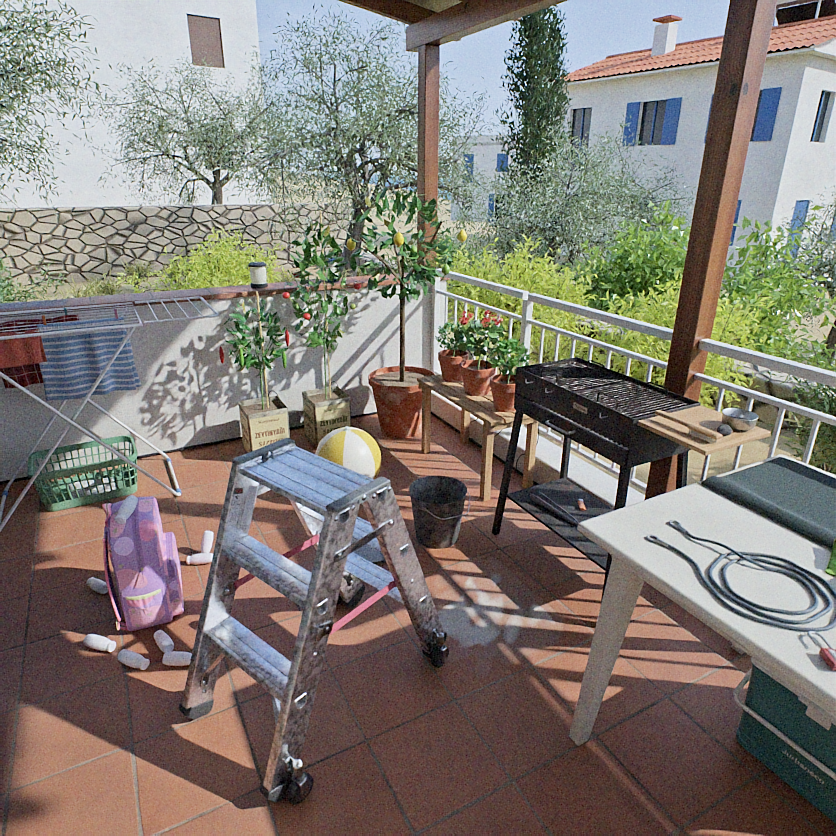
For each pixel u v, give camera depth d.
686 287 2.187
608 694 1.872
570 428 2.162
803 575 1.274
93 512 2.859
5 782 1.591
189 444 3.518
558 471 2.961
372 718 1.784
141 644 2.060
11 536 2.667
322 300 3.452
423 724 1.766
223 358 3.166
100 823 1.492
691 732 1.745
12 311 2.871
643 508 1.537
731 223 2.080
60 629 2.125
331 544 1.448
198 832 1.473
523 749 1.691
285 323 3.547
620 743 1.710
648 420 1.892
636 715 1.799
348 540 1.495
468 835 1.470
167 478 3.182
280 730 1.489
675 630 2.137
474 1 2.977
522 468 3.228
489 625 2.153
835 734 1.450
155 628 2.132
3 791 1.568
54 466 3.208
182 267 5.369
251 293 3.378
